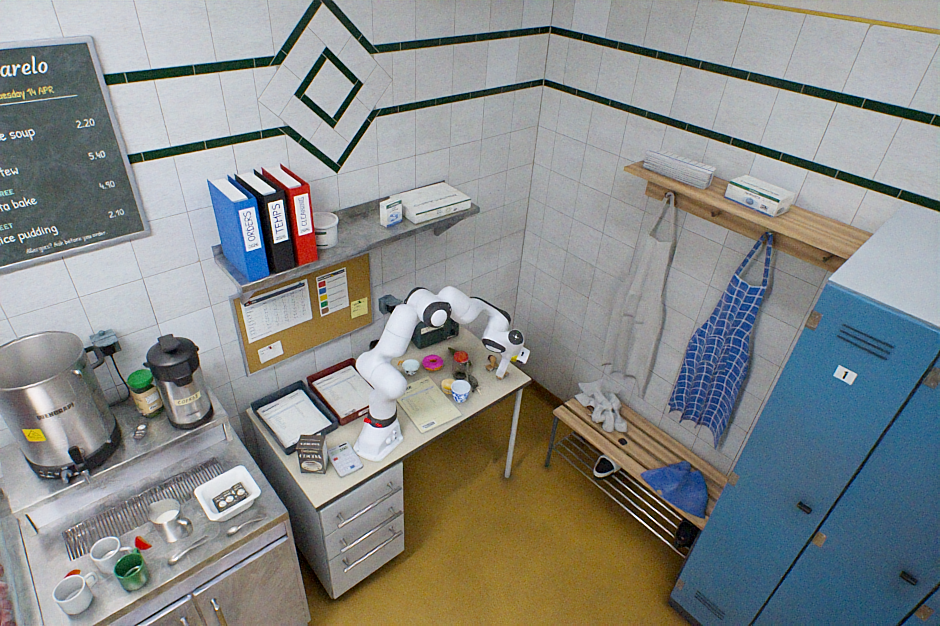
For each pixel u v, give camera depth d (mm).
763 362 2462
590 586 2728
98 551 1746
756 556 2131
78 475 1850
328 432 2428
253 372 2500
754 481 2022
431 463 3276
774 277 2296
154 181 1877
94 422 1820
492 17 2456
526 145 2990
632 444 2884
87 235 1806
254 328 2390
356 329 2785
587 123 2733
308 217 2027
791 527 1970
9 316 1786
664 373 2902
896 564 1731
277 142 2090
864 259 1660
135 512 1923
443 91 2472
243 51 1866
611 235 2856
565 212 3040
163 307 2103
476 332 3502
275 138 2078
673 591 2559
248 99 1949
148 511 1927
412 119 2435
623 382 3147
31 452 1761
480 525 2965
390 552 2663
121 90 1696
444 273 3046
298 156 2171
